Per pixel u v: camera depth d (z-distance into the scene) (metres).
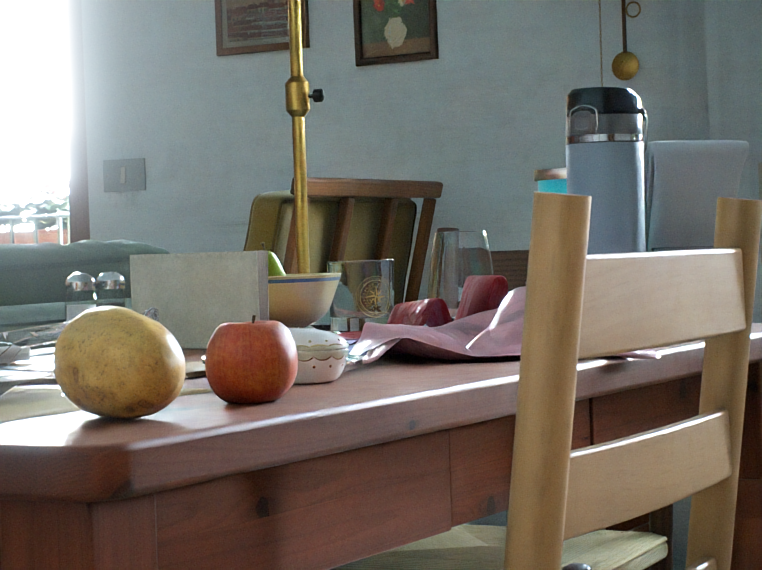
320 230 3.746
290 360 1.325
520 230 4.109
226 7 4.435
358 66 4.281
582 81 4.031
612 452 1.171
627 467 1.190
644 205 2.012
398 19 4.226
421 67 4.210
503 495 1.661
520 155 4.104
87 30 4.636
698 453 1.310
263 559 1.318
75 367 1.221
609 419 1.870
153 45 4.546
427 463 1.533
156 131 4.550
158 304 2.162
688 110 3.923
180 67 4.511
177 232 4.530
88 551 1.114
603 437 1.856
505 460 1.666
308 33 4.339
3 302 2.637
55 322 2.427
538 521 1.096
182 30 4.505
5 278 2.640
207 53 4.474
